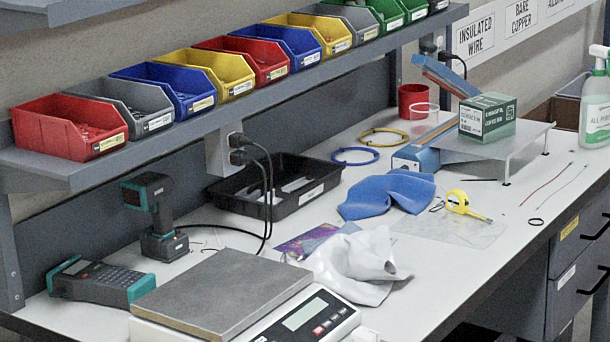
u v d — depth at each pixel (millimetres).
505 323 2481
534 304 2415
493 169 2553
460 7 2803
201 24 2383
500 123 2524
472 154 2448
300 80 2225
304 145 2720
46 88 2029
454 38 3307
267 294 1800
